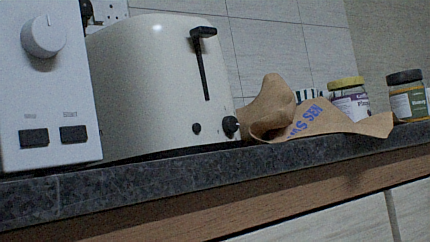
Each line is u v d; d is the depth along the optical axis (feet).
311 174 2.024
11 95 1.796
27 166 1.786
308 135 2.144
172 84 2.260
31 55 1.871
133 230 1.455
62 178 1.265
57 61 1.935
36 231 1.275
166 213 1.539
